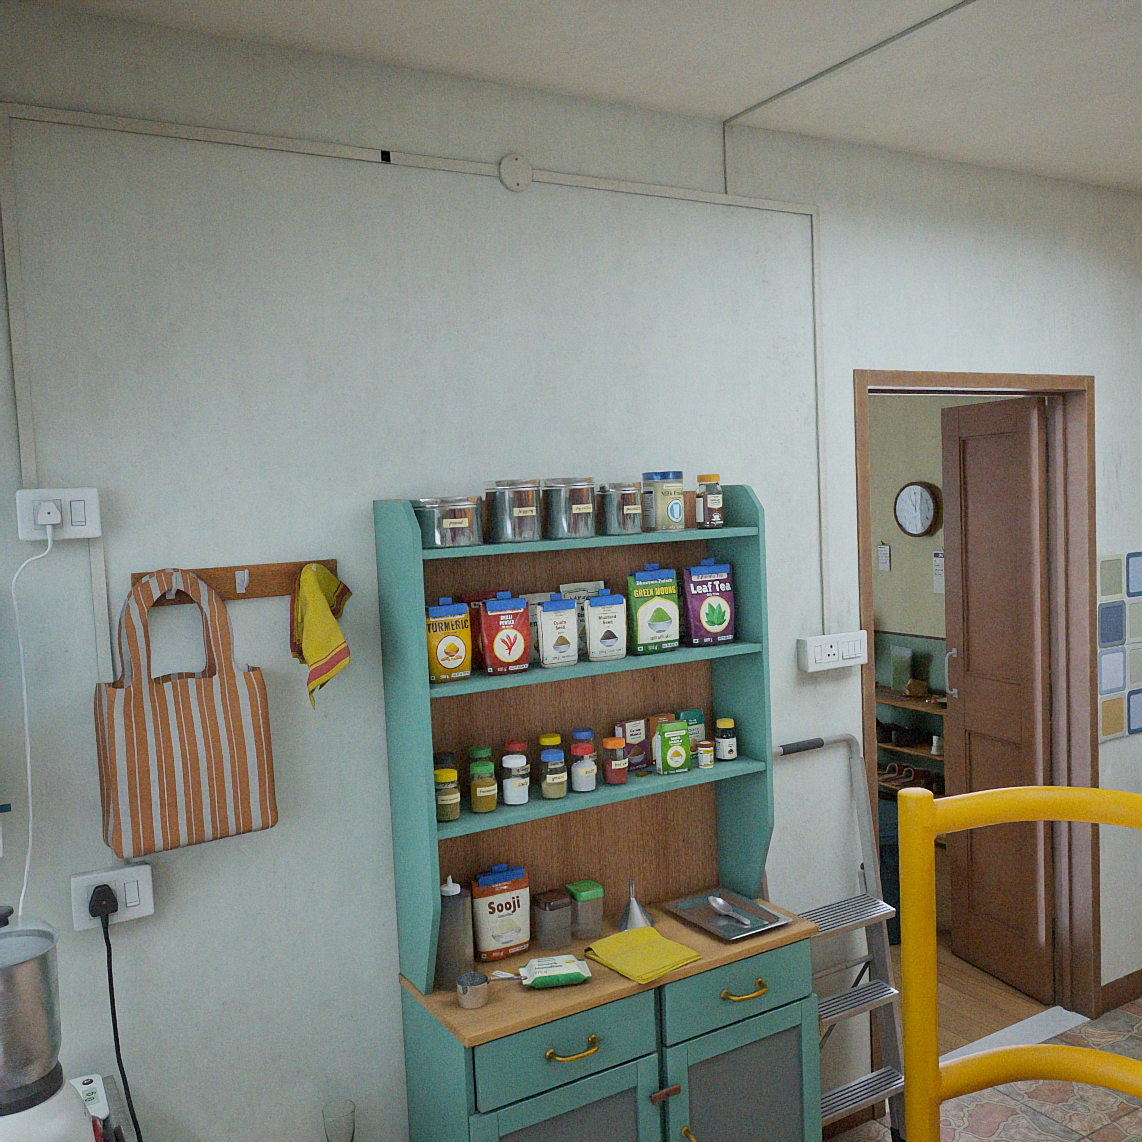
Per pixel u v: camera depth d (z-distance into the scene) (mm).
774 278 2792
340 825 2257
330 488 2219
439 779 2193
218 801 2013
